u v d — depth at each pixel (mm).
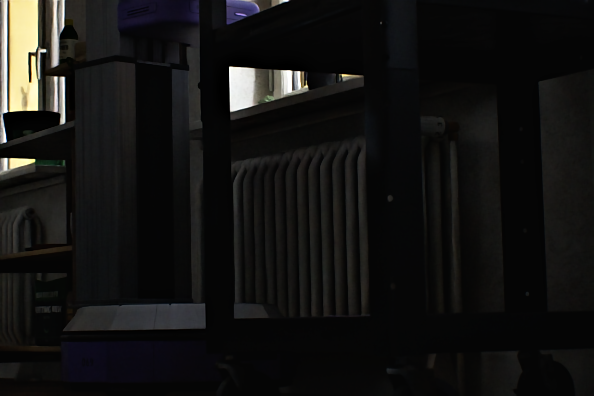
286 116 4512
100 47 4233
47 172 5971
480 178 3762
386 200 2067
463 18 2422
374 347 2081
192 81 5124
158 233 4189
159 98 4238
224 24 2625
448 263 3774
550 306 3518
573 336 2181
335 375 4272
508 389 3618
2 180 6261
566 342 2174
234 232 4531
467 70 2840
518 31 2538
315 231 4156
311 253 4155
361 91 4060
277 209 4324
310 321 2242
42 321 5544
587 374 3383
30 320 6092
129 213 4127
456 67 2830
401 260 2060
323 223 4110
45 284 5544
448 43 2637
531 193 2850
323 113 4361
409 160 2083
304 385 4412
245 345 2420
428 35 2560
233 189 4548
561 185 3502
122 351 3811
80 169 4225
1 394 4735
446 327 2085
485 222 3738
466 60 2812
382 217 2074
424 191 3752
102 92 4176
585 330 2192
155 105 4226
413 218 2076
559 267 3496
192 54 5132
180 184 4261
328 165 4125
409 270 2064
